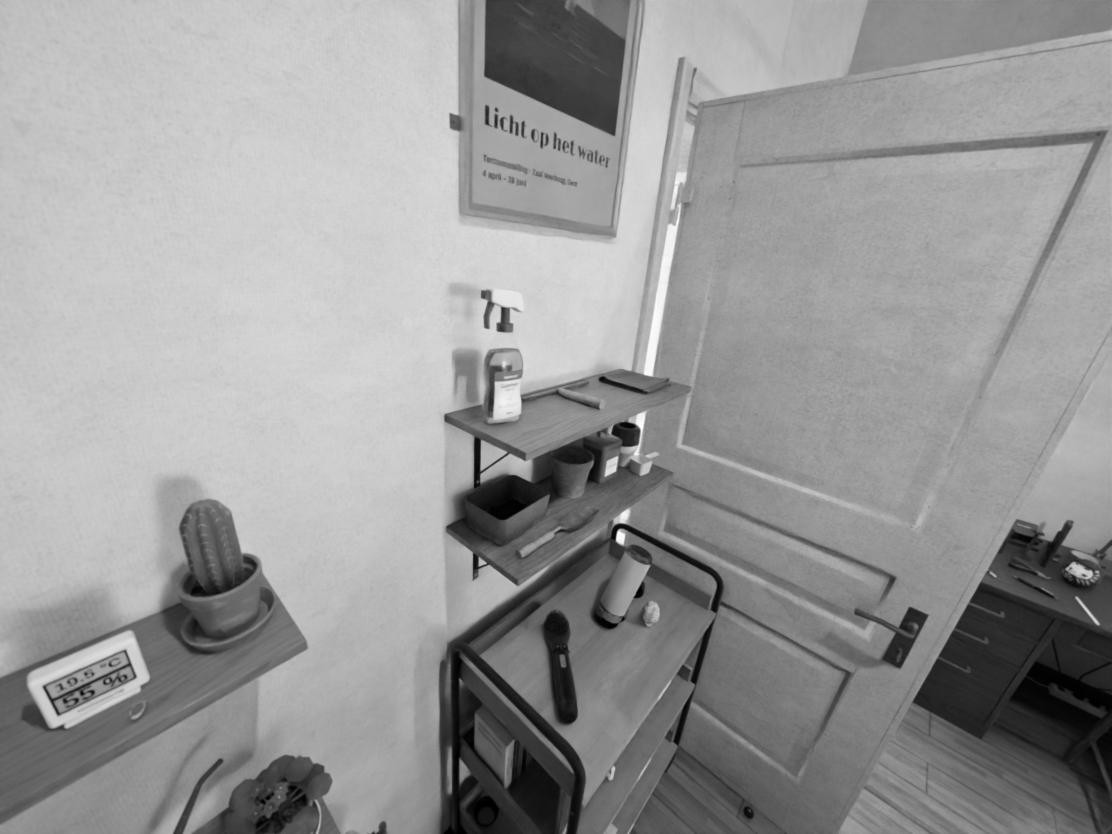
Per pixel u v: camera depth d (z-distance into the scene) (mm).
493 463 941
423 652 1048
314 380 662
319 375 665
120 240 465
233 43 485
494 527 902
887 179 953
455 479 954
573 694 1015
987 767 1770
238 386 589
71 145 422
